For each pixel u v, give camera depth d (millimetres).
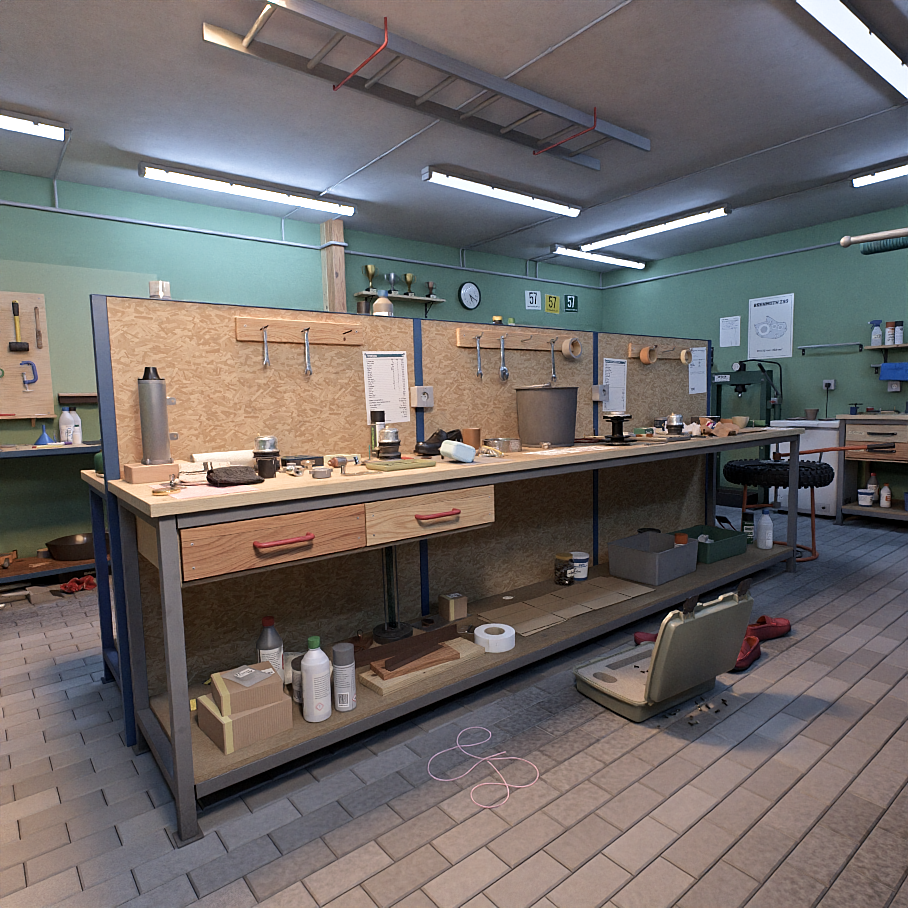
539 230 5457
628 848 1482
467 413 2778
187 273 4481
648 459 2679
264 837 1550
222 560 1551
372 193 4372
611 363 3401
